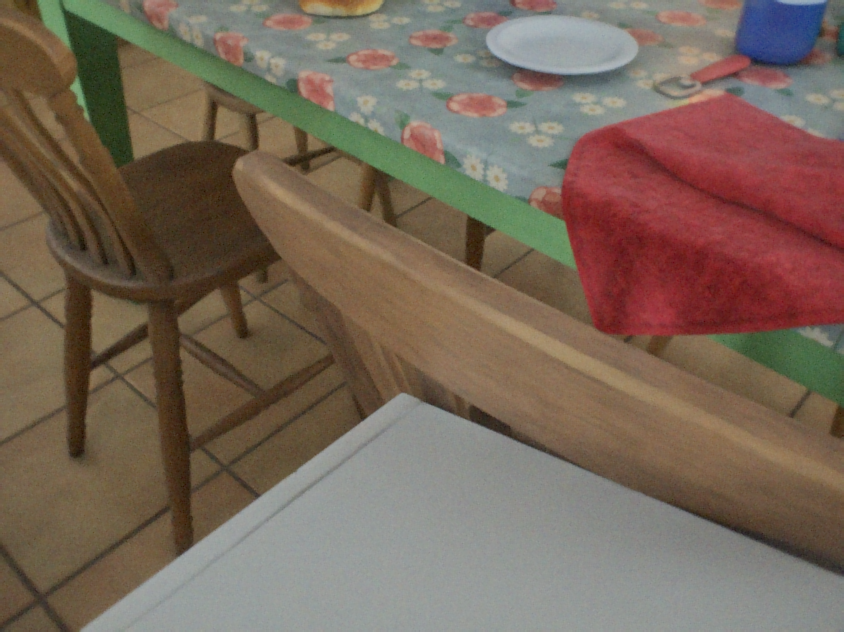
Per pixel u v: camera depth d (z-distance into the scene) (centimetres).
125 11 106.1
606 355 33.6
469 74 83.7
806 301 53.7
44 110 250.6
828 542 33.2
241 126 163.7
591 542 36.4
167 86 265.6
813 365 60.9
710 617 31.8
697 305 58.9
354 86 81.1
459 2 101.9
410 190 213.4
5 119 86.3
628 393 33.0
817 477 30.4
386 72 84.0
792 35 83.2
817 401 152.4
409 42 90.8
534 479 40.8
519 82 82.2
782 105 78.2
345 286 45.9
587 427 37.0
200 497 133.9
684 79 81.8
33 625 115.8
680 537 35.7
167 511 131.8
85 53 137.2
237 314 159.2
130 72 274.6
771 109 77.5
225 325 169.0
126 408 149.9
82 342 125.6
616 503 38.2
